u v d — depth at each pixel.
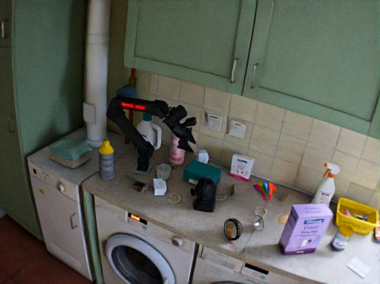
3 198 2.166
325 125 1.510
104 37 1.638
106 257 1.728
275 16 1.135
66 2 1.677
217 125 1.764
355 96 1.112
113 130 2.149
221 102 1.717
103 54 1.687
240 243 1.307
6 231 2.190
